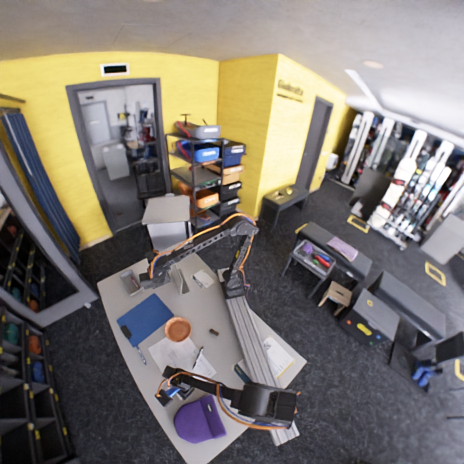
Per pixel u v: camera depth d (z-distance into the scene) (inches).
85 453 25.26
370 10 16.48
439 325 43.98
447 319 62.66
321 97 92.01
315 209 140.83
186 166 107.66
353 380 48.49
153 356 31.68
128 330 34.84
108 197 134.64
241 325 37.81
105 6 19.27
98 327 57.75
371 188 129.86
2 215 27.09
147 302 41.23
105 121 182.26
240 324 37.98
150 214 60.97
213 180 92.99
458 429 25.42
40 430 23.62
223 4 24.13
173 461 29.30
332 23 24.88
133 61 54.61
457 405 31.44
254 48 53.55
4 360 25.26
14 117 30.39
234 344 35.72
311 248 77.08
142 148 149.34
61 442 23.54
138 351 31.91
